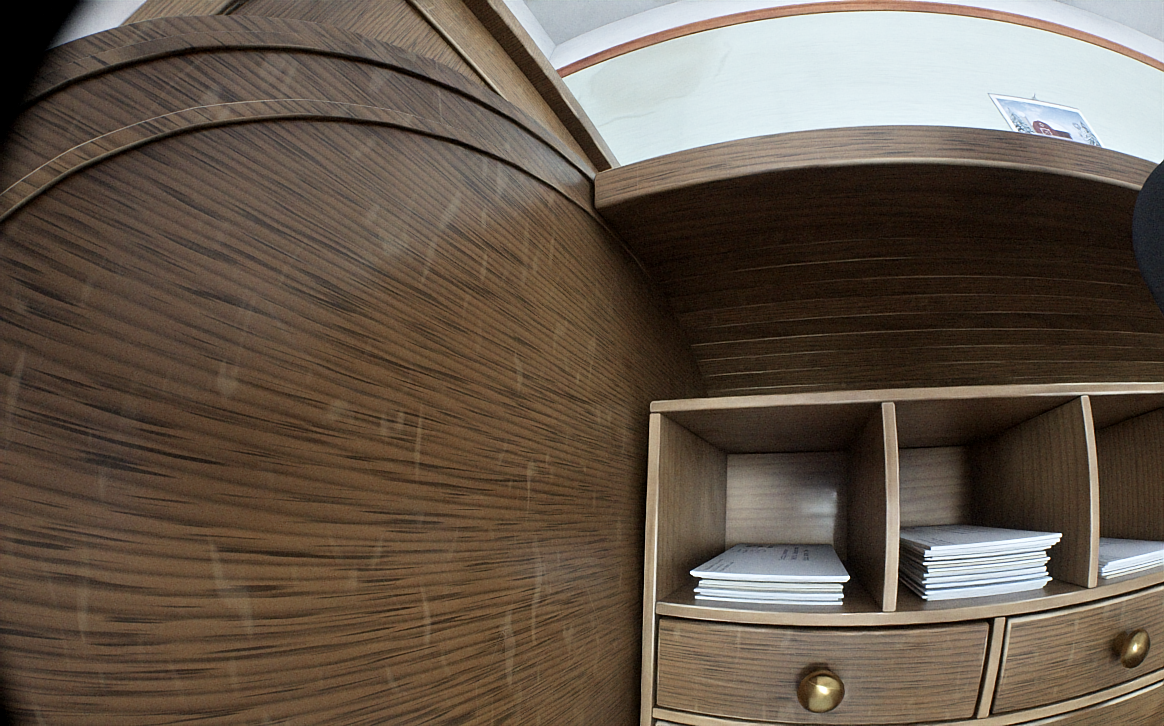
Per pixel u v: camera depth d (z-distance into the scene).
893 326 0.262
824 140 0.131
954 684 0.133
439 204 0.091
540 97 0.275
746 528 0.360
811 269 0.226
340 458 0.067
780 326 0.286
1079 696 0.100
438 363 0.095
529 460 0.130
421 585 0.084
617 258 0.199
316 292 0.061
